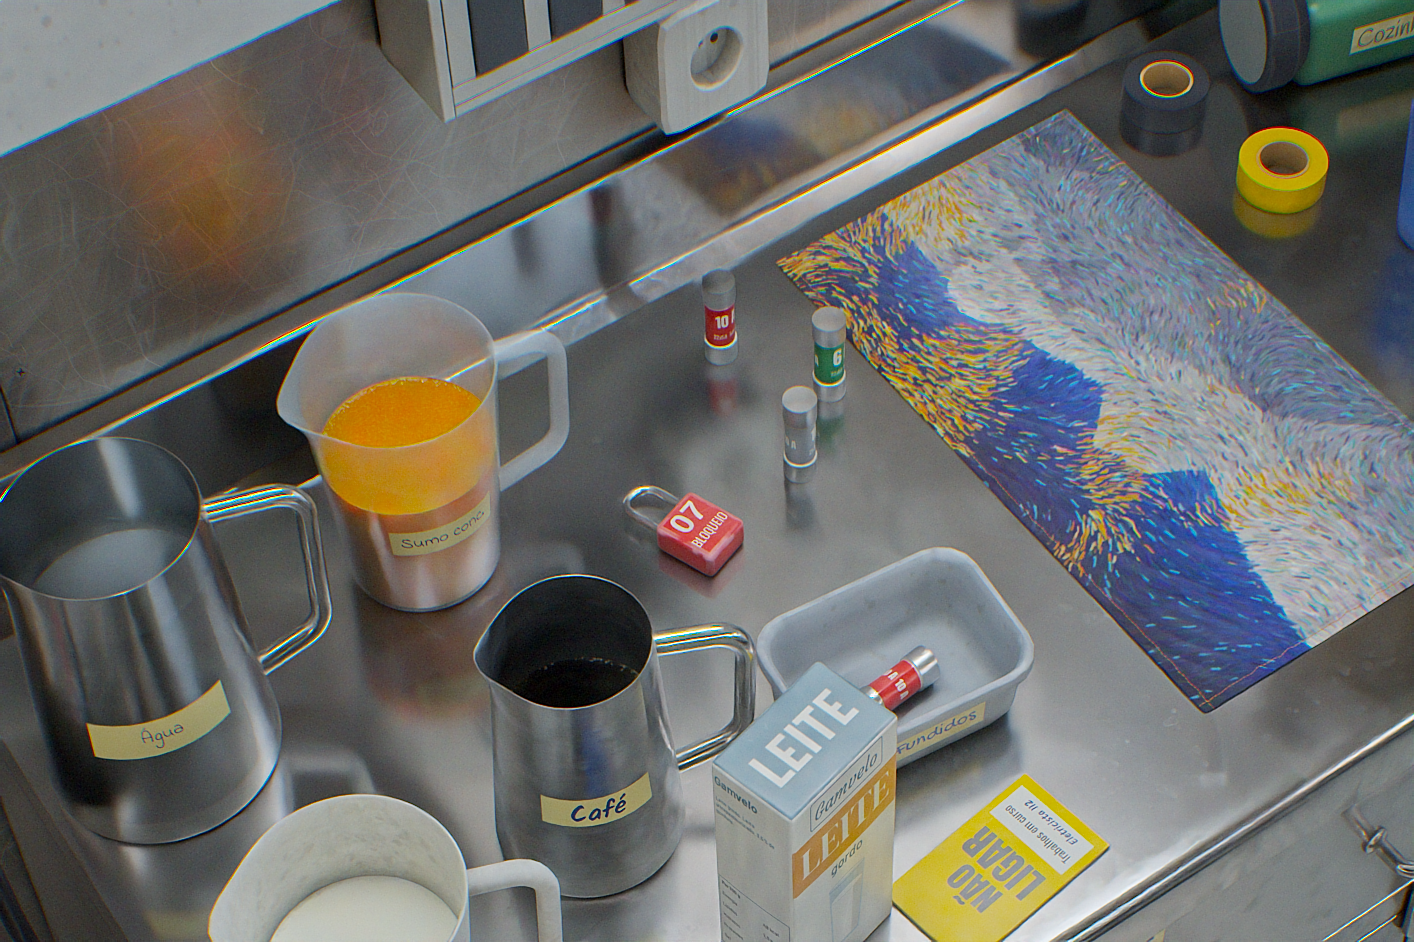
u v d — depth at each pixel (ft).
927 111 6.178
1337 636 5.390
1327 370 5.794
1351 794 5.310
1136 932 5.129
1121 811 5.162
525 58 5.117
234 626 5.004
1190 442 5.687
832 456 5.699
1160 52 6.302
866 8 5.951
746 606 5.474
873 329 5.903
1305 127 6.239
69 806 5.186
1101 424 5.725
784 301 5.964
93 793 5.091
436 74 5.021
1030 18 6.182
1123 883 5.068
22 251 5.034
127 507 5.082
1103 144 6.221
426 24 4.949
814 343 5.693
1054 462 5.668
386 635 5.455
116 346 5.313
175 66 4.401
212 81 5.041
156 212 5.160
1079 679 5.346
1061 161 6.192
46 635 4.798
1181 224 6.065
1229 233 6.049
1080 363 5.828
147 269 5.235
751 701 5.003
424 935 4.685
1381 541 5.519
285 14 4.464
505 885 4.567
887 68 6.005
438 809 5.208
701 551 5.476
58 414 5.336
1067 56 6.337
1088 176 6.161
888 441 5.719
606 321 5.935
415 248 5.599
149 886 5.123
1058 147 6.219
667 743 4.960
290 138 5.234
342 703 5.360
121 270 5.200
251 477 5.647
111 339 5.294
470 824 5.186
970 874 5.076
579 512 5.628
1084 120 6.273
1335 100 6.288
